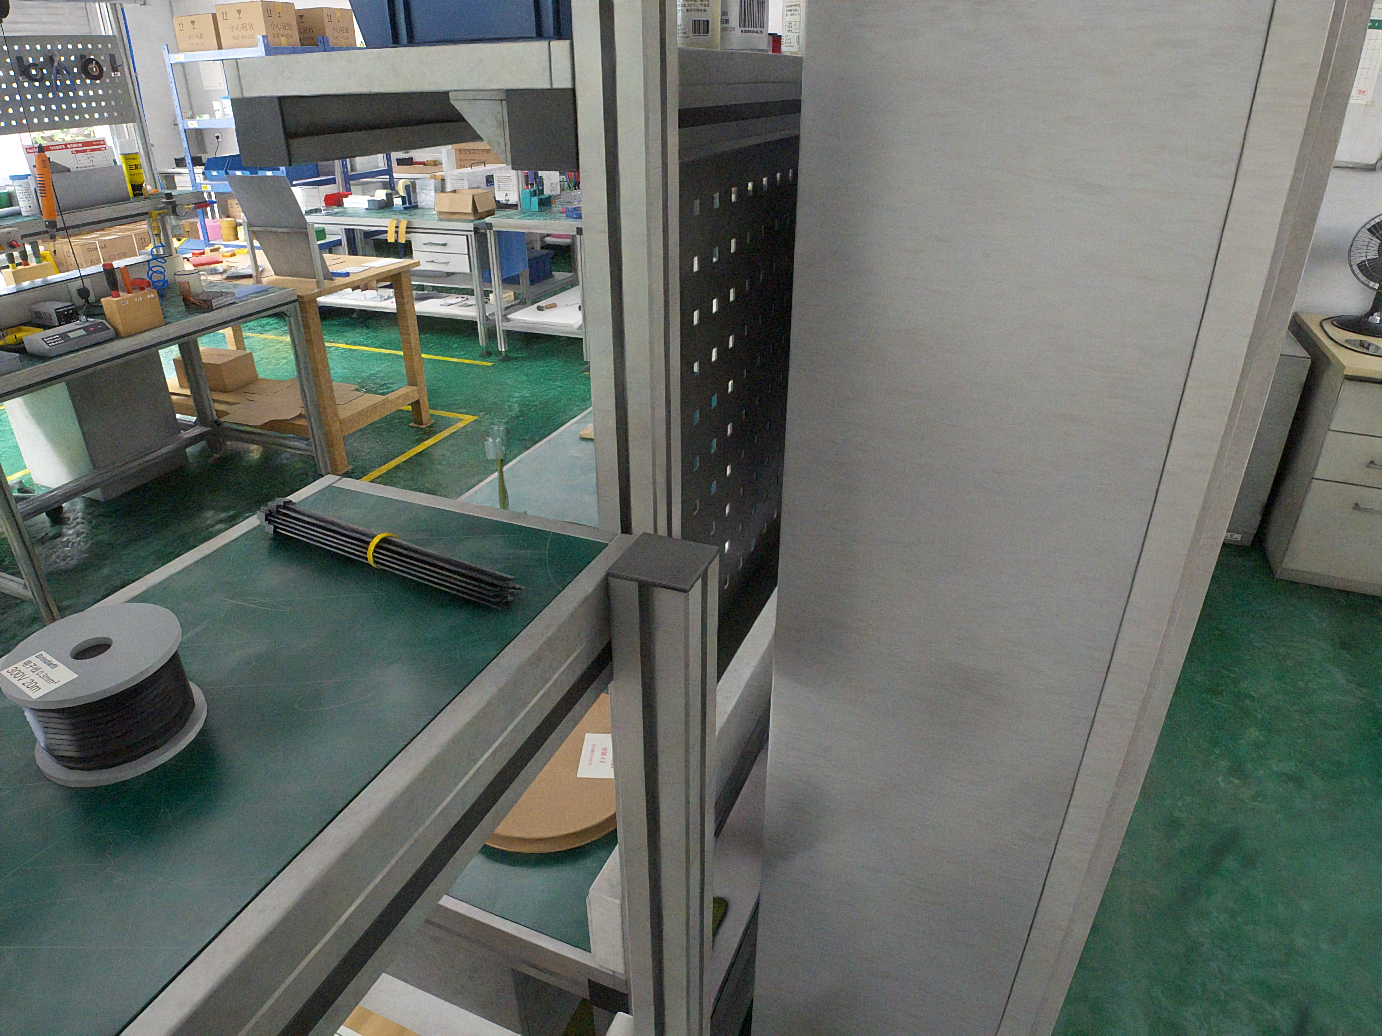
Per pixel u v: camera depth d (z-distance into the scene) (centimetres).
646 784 43.9
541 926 78.8
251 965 22.1
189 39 524.1
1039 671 67.6
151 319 264.9
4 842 24.9
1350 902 165.7
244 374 394.4
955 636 69.3
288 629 35.1
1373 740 207.6
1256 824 185.2
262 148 50.9
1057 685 67.5
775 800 85.2
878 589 70.2
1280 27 44.7
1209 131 48.2
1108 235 52.7
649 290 45.0
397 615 36.0
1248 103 46.9
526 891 82.3
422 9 50.7
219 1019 21.3
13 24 718.6
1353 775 197.2
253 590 37.8
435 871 29.7
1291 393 269.1
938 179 55.3
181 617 35.9
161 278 323.1
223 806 26.4
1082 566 62.6
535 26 48.1
